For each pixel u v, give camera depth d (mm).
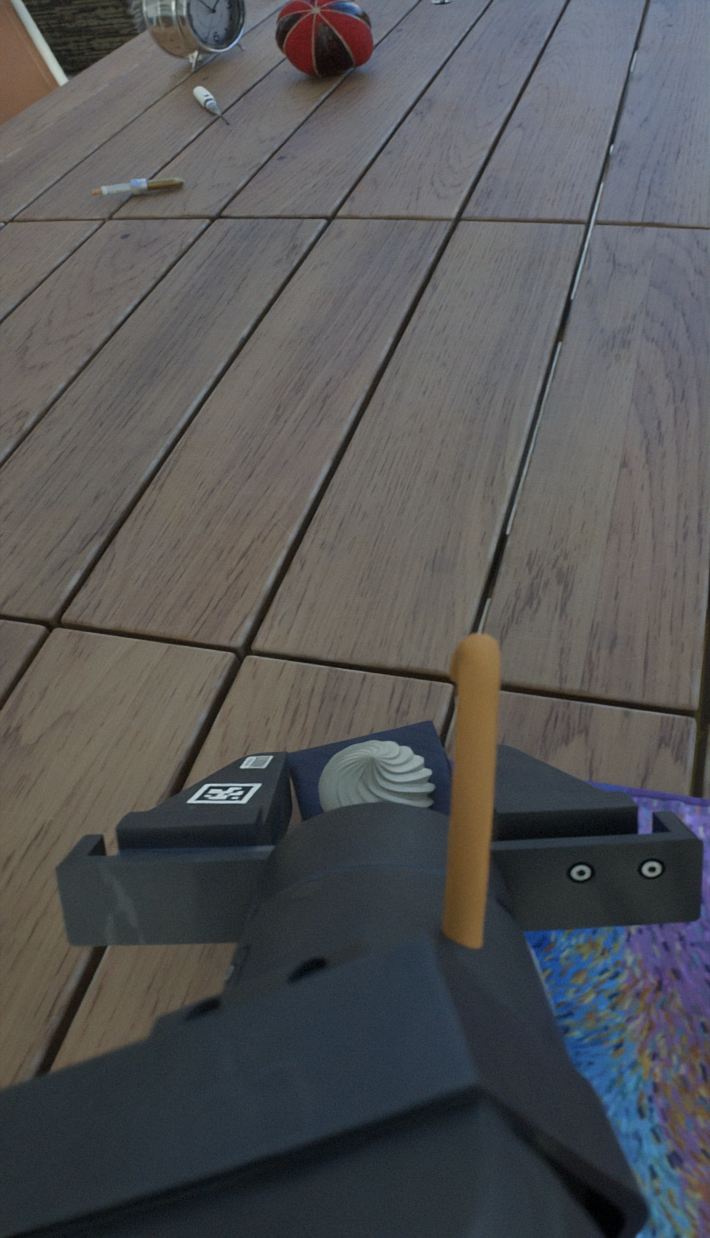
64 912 207
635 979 278
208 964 298
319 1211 70
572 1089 105
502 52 879
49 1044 288
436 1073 76
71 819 341
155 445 490
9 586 430
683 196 619
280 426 488
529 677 361
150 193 722
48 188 766
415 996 84
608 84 787
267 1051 86
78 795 348
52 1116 89
